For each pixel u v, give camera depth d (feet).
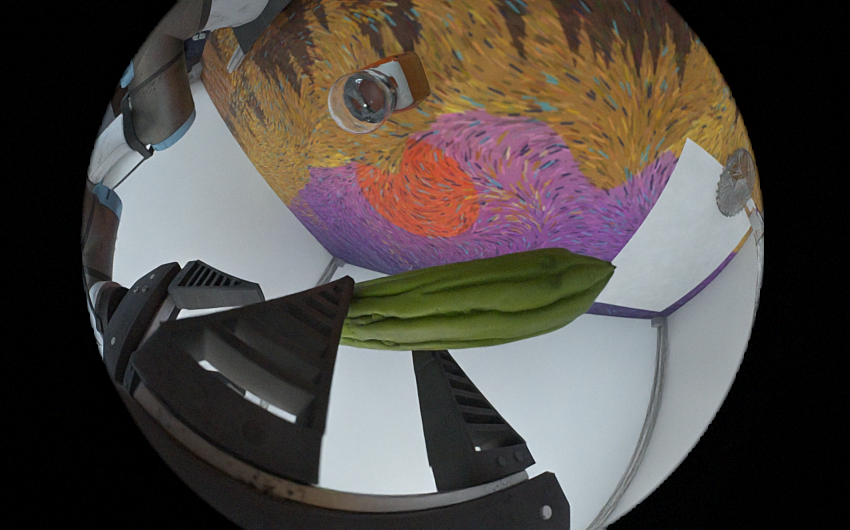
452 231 1.271
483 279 0.205
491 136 0.695
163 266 0.224
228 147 1.238
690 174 0.290
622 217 0.659
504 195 0.898
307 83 0.711
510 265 0.199
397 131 0.828
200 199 1.088
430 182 1.013
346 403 1.541
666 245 0.577
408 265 1.948
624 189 0.565
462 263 0.238
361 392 1.598
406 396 1.501
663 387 0.559
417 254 1.695
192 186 0.987
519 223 0.996
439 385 0.226
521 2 0.259
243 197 1.509
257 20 0.324
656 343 0.910
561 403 1.071
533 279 0.181
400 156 0.942
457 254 1.465
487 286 0.197
